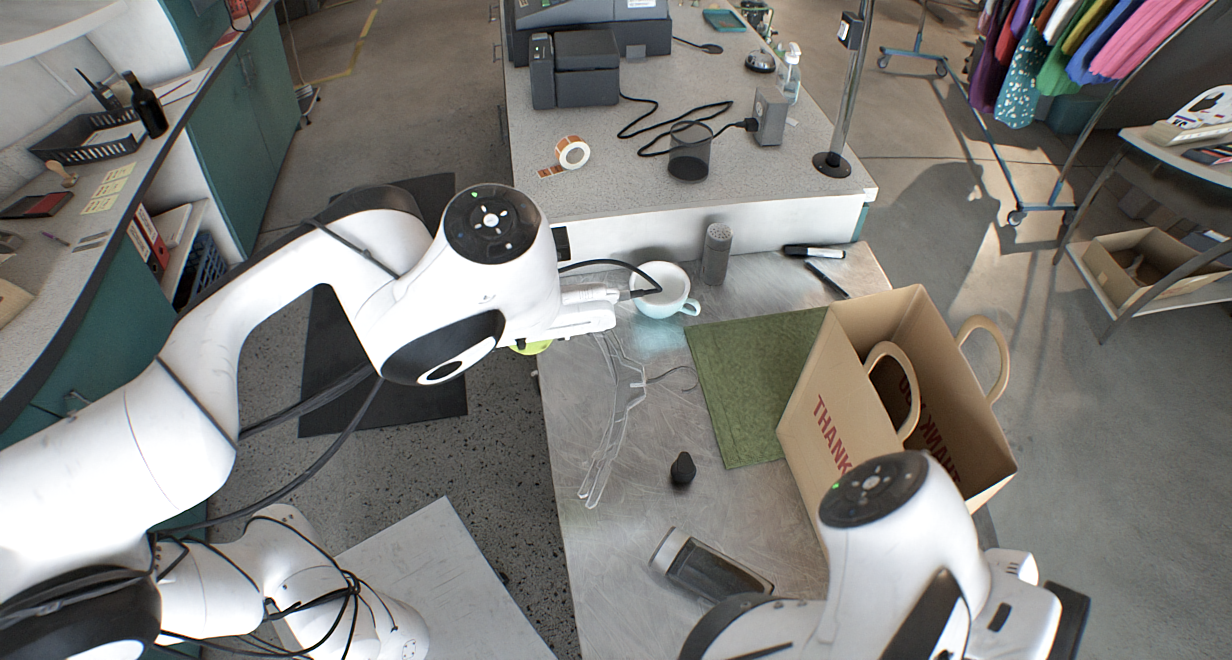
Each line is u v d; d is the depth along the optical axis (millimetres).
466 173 2630
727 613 335
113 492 297
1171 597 1374
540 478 1760
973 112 2881
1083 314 2125
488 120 2894
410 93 3110
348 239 459
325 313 2135
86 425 301
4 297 973
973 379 670
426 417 1872
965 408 694
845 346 716
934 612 240
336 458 1783
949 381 726
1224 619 1352
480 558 1004
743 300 1175
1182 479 1606
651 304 1083
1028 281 2245
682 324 1140
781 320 1139
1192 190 1578
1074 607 288
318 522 1644
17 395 872
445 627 921
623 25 1420
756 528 895
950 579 256
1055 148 3032
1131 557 1441
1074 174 2857
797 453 917
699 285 1199
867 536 273
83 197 1284
